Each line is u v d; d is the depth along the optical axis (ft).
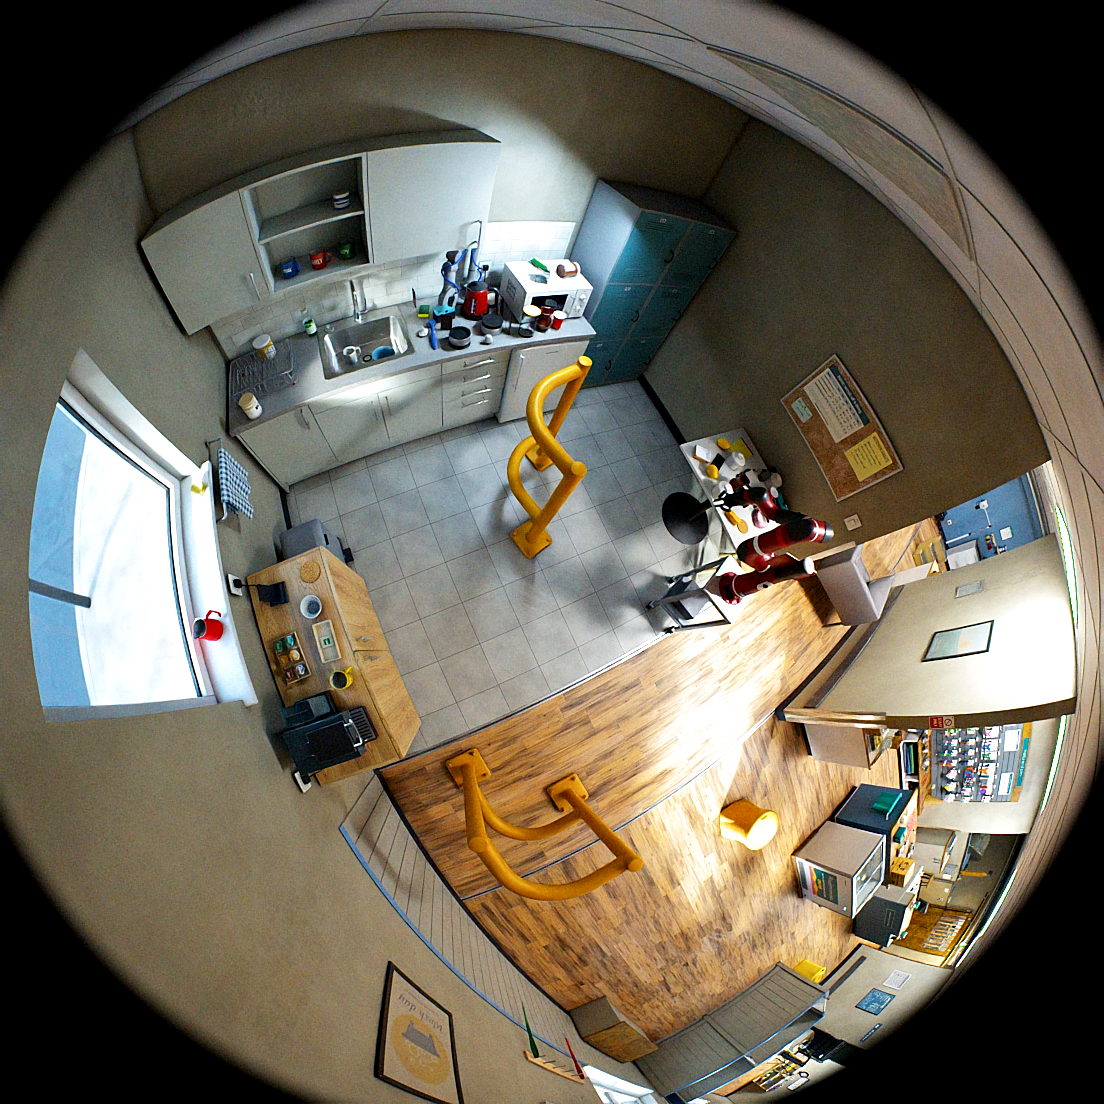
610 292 6.534
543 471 9.185
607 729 7.781
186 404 3.449
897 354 3.792
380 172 2.765
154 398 2.597
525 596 8.237
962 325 2.260
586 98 2.724
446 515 8.351
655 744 7.893
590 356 8.693
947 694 4.073
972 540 12.554
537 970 5.406
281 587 4.482
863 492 5.633
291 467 6.859
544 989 5.147
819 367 5.444
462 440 8.954
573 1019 4.404
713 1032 3.635
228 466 4.137
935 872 6.239
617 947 5.970
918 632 6.824
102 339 1.390
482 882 6.151
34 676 0.550
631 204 4.497
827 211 3.303
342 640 4.572
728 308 6.768
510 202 4.820
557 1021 3.819
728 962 5.964
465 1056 1.252
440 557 8.064
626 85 2.421
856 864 5.326
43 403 0.739
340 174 2.938
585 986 5.325
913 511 4.624
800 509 7.348
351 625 4.862
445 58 1.502
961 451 3.274
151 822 1.048
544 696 7.709
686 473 10.205
